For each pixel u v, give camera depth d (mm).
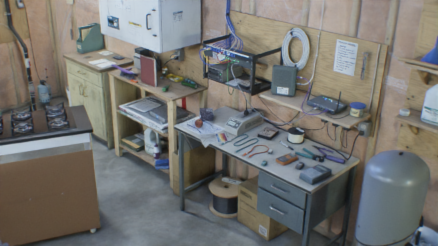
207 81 4186
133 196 4227
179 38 3877
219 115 3908
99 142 5124
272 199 3210
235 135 3591
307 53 3302
